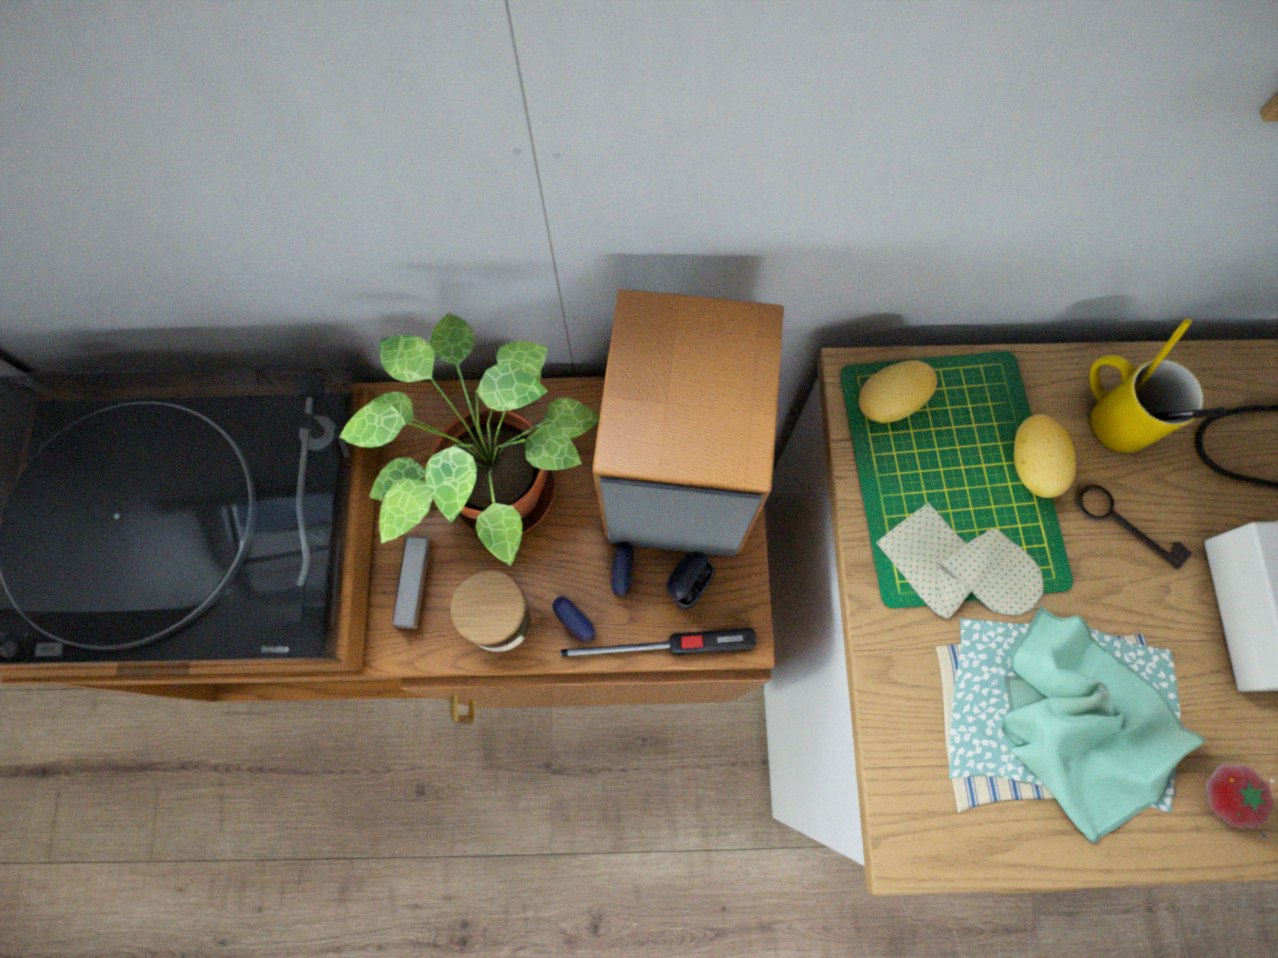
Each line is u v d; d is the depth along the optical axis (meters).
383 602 1.015
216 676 0.989
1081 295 0.986
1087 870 0.839
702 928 1.499
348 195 0.778
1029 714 0.858
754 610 1.011
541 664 0.992
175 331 1.016
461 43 0.614
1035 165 0.760
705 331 0.824
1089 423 0.986
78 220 0.801
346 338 1.045
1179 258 0.913
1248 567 0.865
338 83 0.647
